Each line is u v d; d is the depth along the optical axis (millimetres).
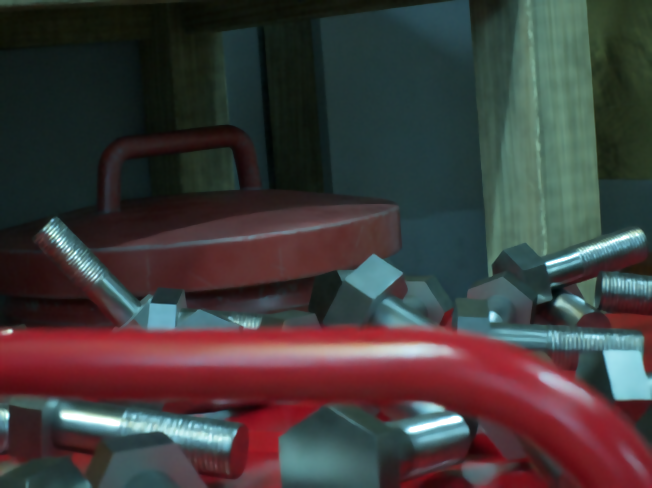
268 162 1085
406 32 1055
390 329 112
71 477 201
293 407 309
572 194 724
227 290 655
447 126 1083
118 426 255
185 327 325
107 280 402
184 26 980
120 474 209
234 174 1065
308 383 113
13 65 955
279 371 113
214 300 653
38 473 195
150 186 1023
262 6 902
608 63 870
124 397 121
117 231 662
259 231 647
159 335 119
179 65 979
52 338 123
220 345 116
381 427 215
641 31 845
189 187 989
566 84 719
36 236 398
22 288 661
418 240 1070
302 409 306
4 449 278
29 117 964
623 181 1205
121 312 403
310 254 655
